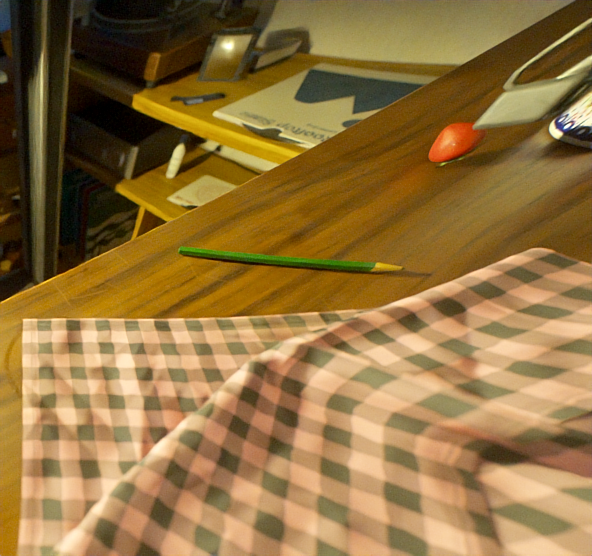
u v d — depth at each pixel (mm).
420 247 271
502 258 258
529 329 216
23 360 227
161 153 1096
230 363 219
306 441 185
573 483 167
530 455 176
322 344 218
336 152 357
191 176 1093
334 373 192
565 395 190
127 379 214
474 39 780
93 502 172
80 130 1171
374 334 223
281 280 262
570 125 321
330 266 261
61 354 228
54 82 726
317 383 198
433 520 164
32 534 165
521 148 326
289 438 186
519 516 163
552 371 199
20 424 201
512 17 752
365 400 190
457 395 168
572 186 293
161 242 298
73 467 183
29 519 169
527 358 206
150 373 216
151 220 1109
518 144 330
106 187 1279
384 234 283
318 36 918
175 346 229
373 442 184
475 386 200
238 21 909
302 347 201
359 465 178
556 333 211
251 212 314
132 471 172
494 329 220
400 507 167
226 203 325
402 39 834
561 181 297
